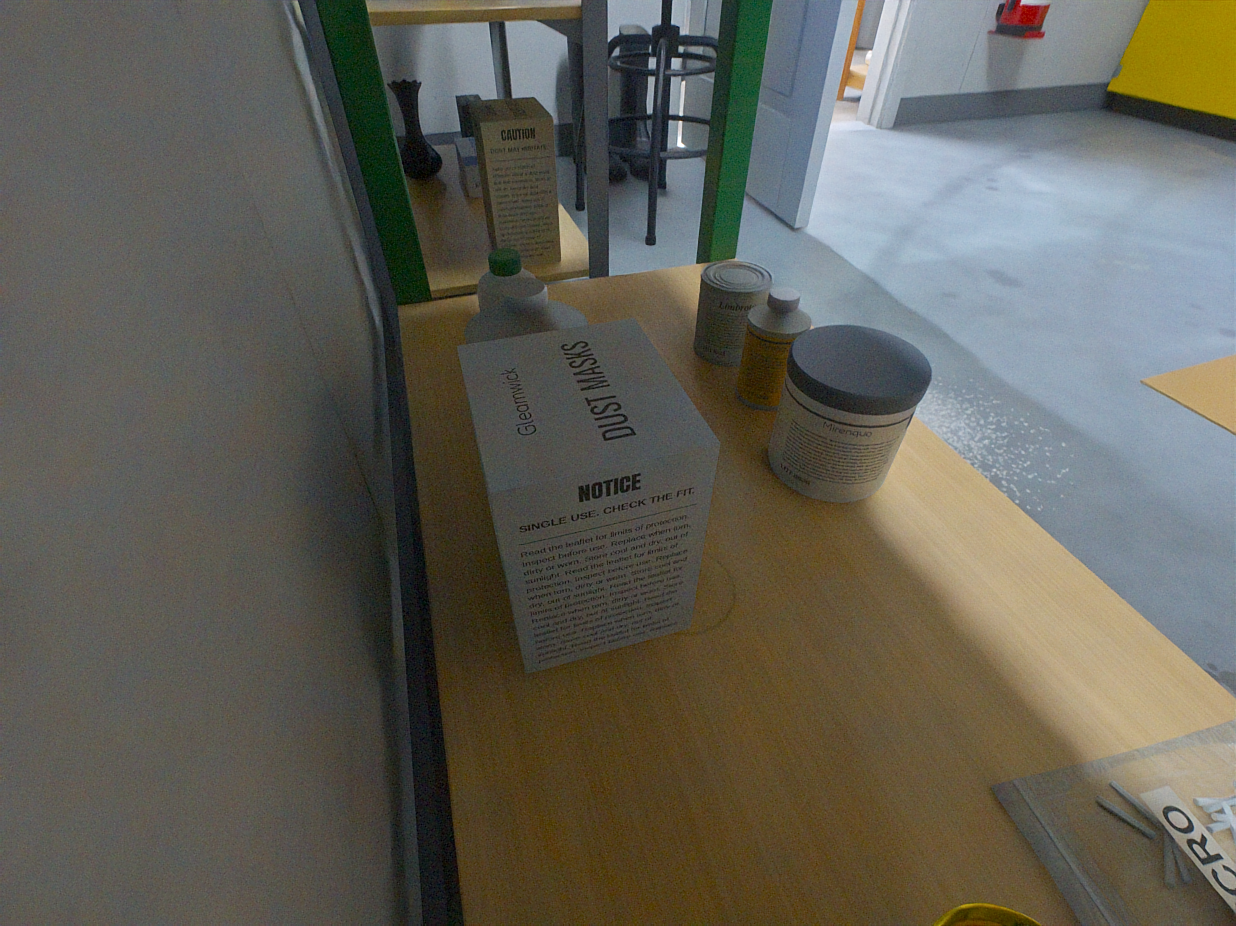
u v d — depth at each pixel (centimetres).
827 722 40.4
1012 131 234.5
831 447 51.4
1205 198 177.3
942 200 175.4
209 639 19.9
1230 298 129.7
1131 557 76.4
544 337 41.1
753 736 39.7
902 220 163.5
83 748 13.3
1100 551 77.1
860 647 44.6
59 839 12.2
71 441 15.2
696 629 45.7
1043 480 87.0
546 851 34.8
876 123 236.2
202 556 20.7
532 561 34.6
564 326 48.7
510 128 93.1
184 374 22.4
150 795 15.3
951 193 180.0
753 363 63.4
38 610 12.9
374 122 69.6
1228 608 70.8
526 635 39.5
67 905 12.0
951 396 102.4
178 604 18.5
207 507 21.9
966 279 136.3
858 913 32.6
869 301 128.2
